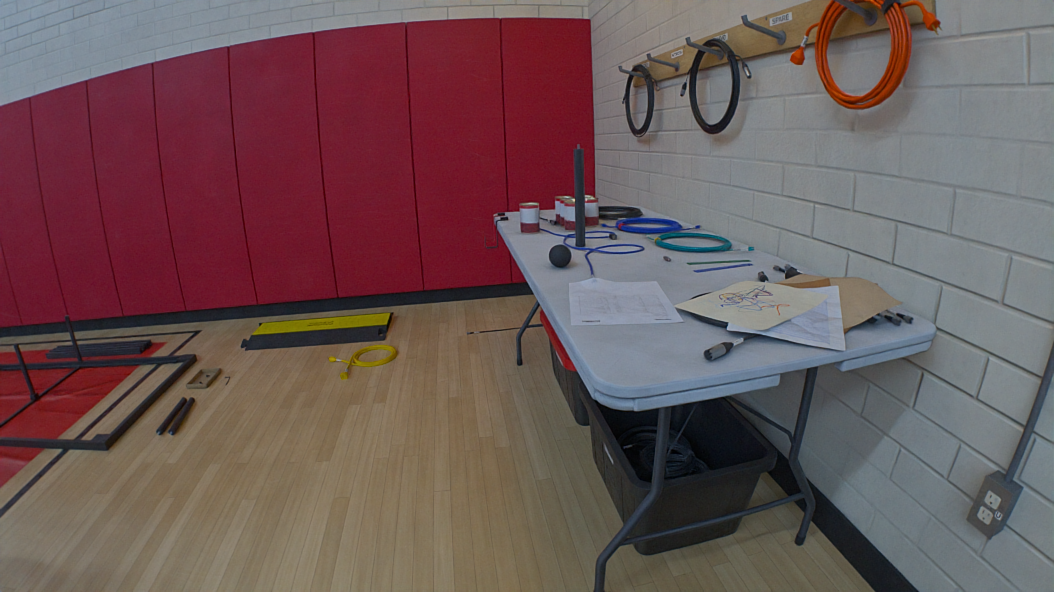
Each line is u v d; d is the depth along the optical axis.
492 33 2.929
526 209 1.786
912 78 0.812
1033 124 0.557
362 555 1.226
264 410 1.998
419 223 3.208
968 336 0.749
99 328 3.011
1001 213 0.653
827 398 1.211
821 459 1.230
